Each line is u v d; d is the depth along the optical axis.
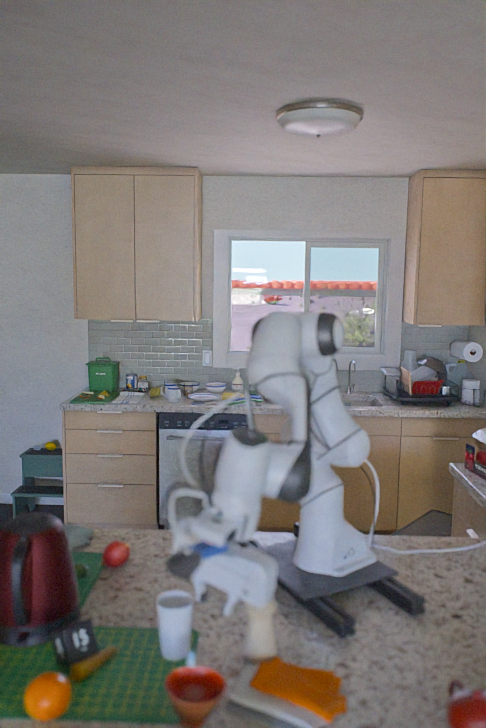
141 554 1.776
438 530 3.203
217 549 1.030
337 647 1.336
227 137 3.151
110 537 1.890
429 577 1.661
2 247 4.418
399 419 3.877
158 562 1.727
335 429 1.513
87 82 2.302
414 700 1.170
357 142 3.223
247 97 2.462
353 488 3.945
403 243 4.317
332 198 4.306
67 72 2.194
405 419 3.876
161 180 4.002
